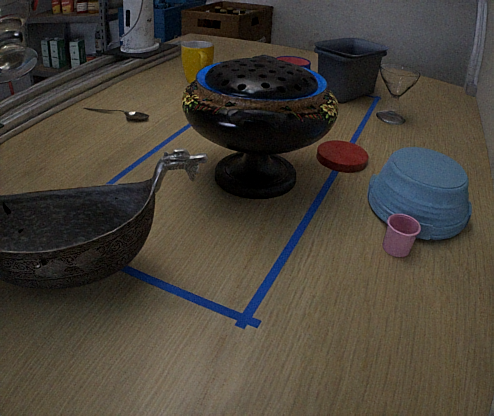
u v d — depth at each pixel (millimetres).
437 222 576
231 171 704
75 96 988
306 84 577
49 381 380
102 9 1998
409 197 582
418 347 434
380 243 587
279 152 587
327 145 797
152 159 762
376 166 774
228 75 578
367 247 580
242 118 517
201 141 827
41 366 394
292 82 568
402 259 560
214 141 588
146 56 1180
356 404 378
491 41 983
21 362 393
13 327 431
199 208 643
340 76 985
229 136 558
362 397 384
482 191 720
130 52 1215
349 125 924
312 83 588
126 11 1158
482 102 1057
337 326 463
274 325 463
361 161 751
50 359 403
